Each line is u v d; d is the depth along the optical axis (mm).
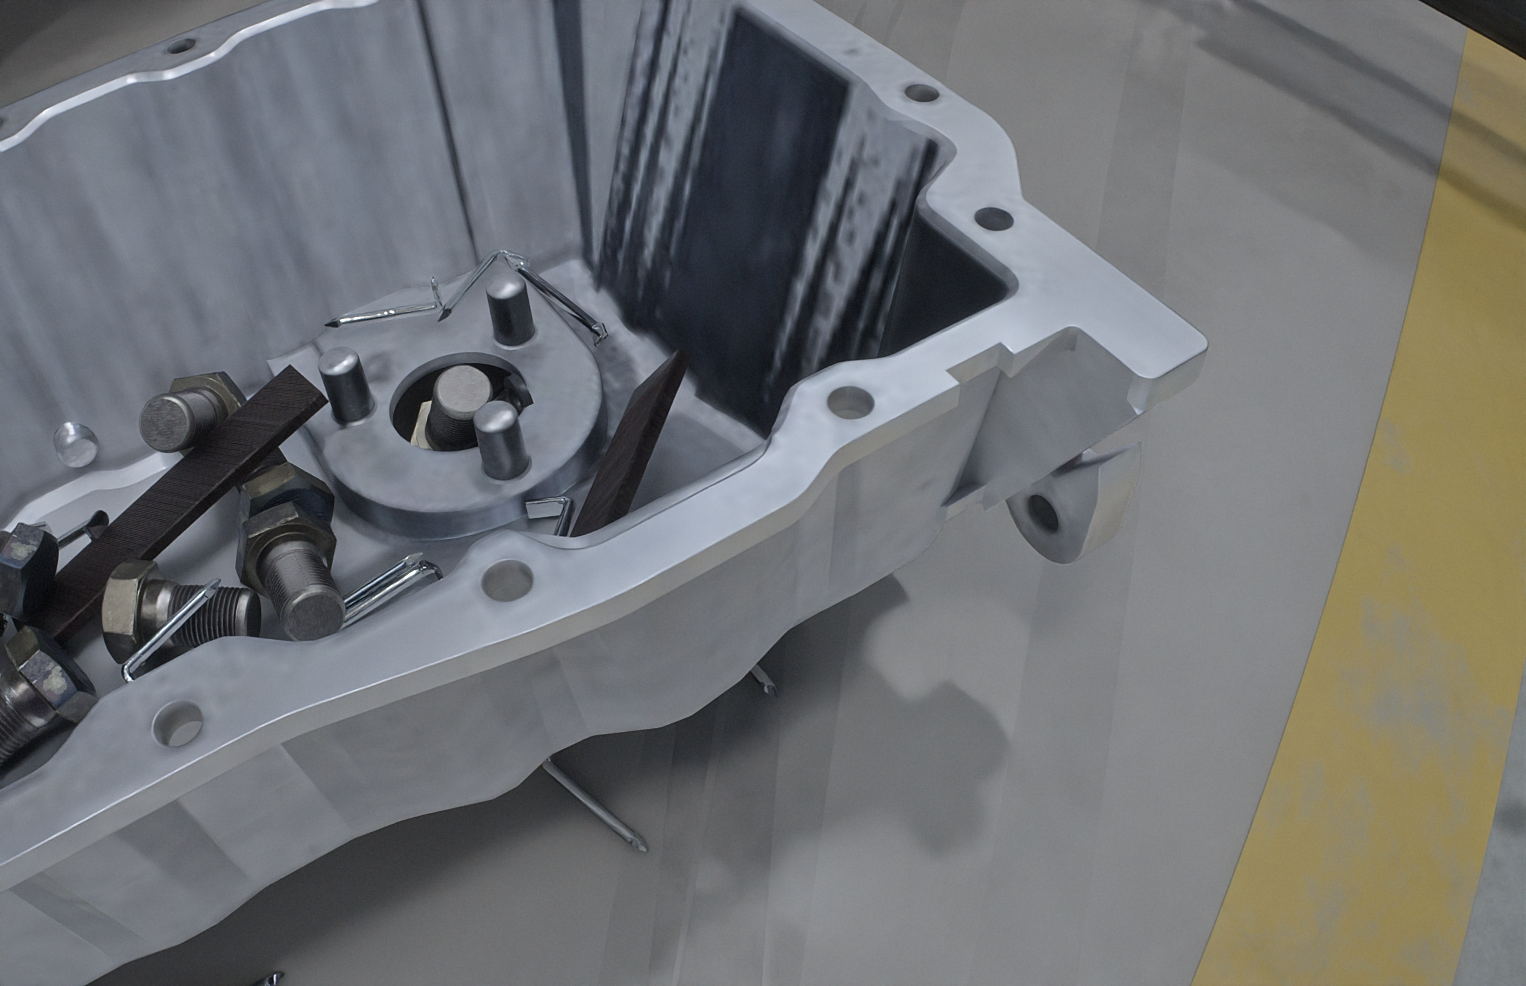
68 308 341
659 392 351
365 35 349
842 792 344
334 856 323
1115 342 244
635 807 338
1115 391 246
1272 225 499
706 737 352
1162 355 241
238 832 242
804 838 336
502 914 318
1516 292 489
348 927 312
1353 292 479
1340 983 317
